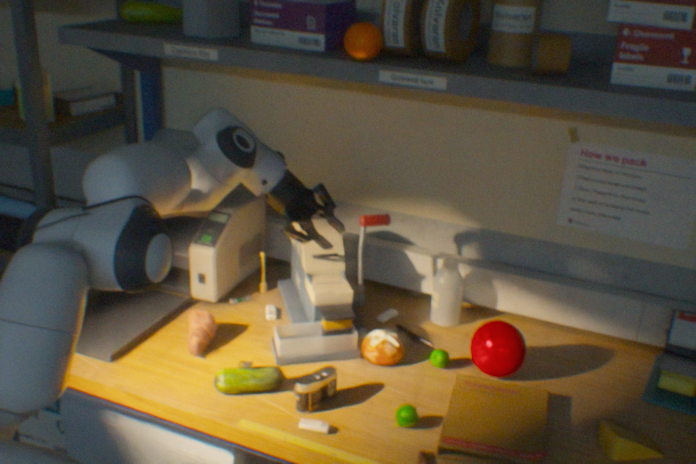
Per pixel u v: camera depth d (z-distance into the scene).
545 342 1.807
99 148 2.356
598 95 1.369
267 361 1.679
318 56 1.588
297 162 2.082
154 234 1.016
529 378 1.660
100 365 1.637
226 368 1.551
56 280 0.932
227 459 1.721
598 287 1.808
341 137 2.001
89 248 1.003
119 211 1.036
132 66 2.026
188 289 1.922
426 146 1.912
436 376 1.652
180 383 1.587
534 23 1.542
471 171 1.886
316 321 1.731
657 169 1.702
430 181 1.940
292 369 1.654
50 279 0.929
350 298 1.727
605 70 1.575
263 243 2.077
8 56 2.382
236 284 1.973
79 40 1.805
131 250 0.993
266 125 2.082
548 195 1.826
